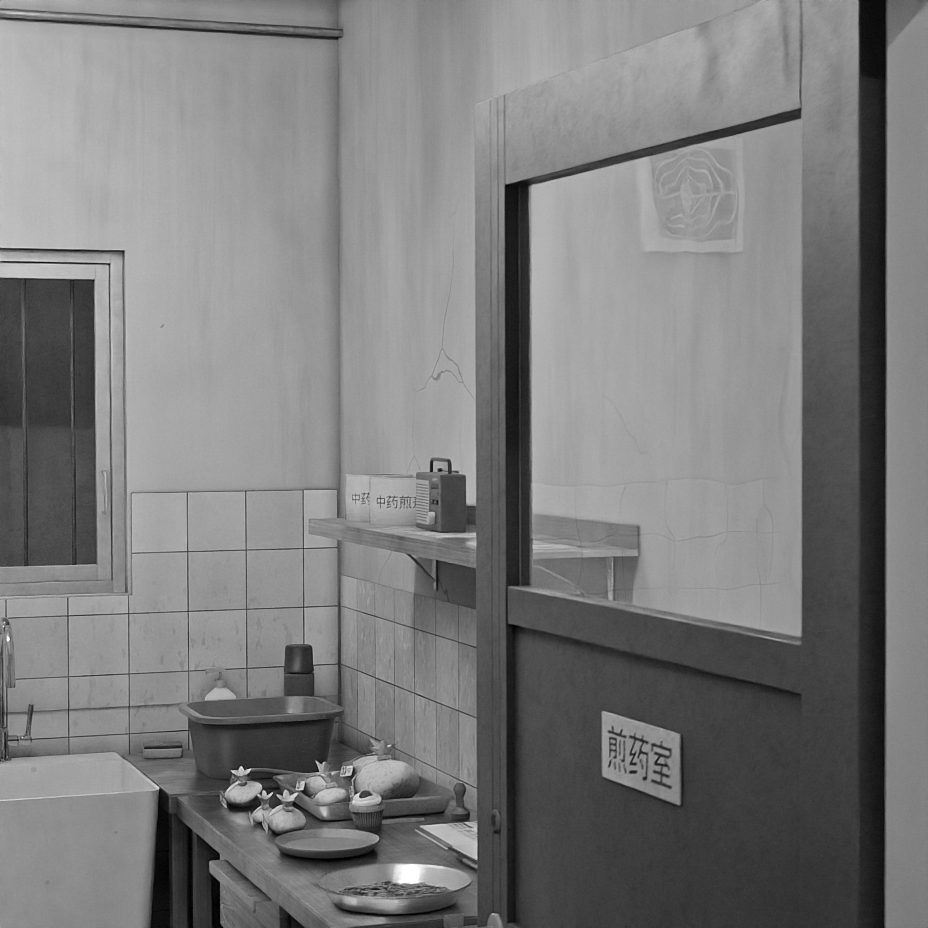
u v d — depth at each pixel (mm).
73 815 4545
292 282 5272
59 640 5085
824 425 2012
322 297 5300
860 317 1954
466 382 4429
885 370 1965
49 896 4542
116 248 5116
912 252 1867
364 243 5104
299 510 5287
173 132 5158
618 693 2467
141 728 5164
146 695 5162
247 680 5250
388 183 4918
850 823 1978
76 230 5081
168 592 5175
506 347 2741
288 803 4175
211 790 4655
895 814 1906
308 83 5274
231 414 5226
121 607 5136
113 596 5128
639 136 2370
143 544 5151
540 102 2625
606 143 2450
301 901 3614
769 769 2141
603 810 2509
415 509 4349
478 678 2841
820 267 2015
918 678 1867
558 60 3929
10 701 5047
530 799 2712
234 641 5236
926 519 1852
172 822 4650
